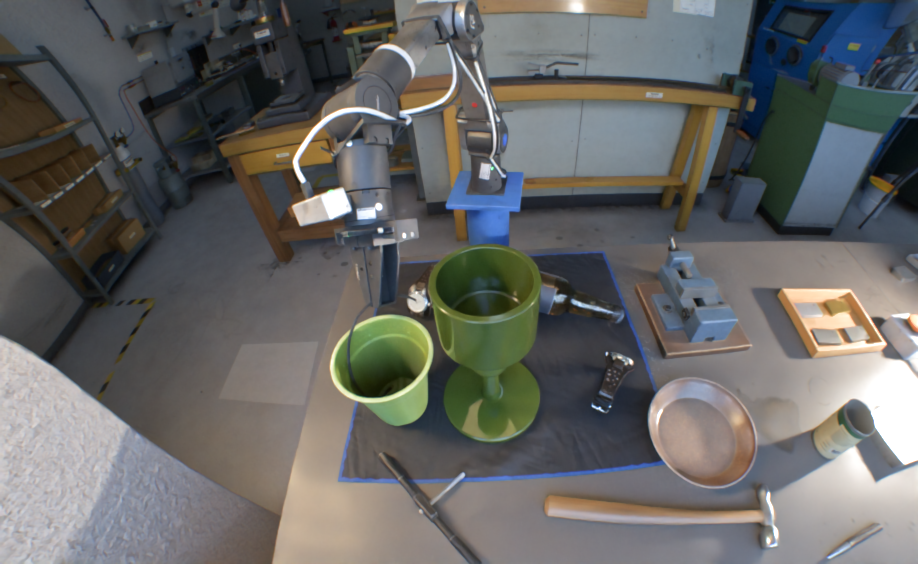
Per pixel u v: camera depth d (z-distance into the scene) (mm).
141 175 2498
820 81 1379
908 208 2325
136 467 519
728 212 2121
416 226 357
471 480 397
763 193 2114
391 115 367
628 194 2249
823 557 274
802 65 2164
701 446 394
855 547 273
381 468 411
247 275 2047
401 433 442
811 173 1693
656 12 1450
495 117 598
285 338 1683
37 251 1556
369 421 455
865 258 616
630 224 2162
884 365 427
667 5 1415
